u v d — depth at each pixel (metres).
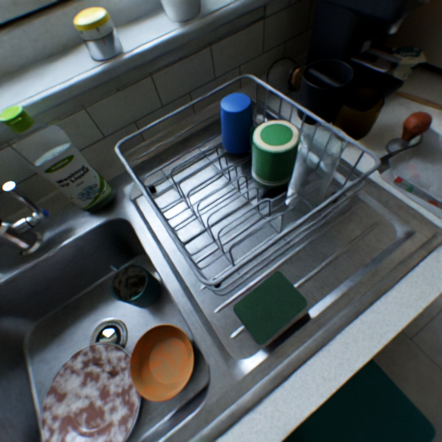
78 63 0.453
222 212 0.478
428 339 1.067
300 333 0.351
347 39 0.490
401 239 0.401
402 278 0.371
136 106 0.525
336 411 0.984
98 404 0.481
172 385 0.479
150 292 0.524
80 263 0.540
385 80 0.562
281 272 0.372
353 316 0.352
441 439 0.909
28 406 0.487
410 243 0.394
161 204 0.508
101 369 0.511
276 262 0.414
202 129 0.595
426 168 0.457
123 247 0.585
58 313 0.591
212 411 0.320
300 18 0.607
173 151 0.573
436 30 0.532
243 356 0.352
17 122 0.331
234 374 0.337
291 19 0.594
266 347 0.353
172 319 0.549
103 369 0.510
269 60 0.643
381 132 0.520
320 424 0.971
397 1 0.392
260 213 0.440
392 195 0.439
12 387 0.483
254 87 0.657
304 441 0.952
